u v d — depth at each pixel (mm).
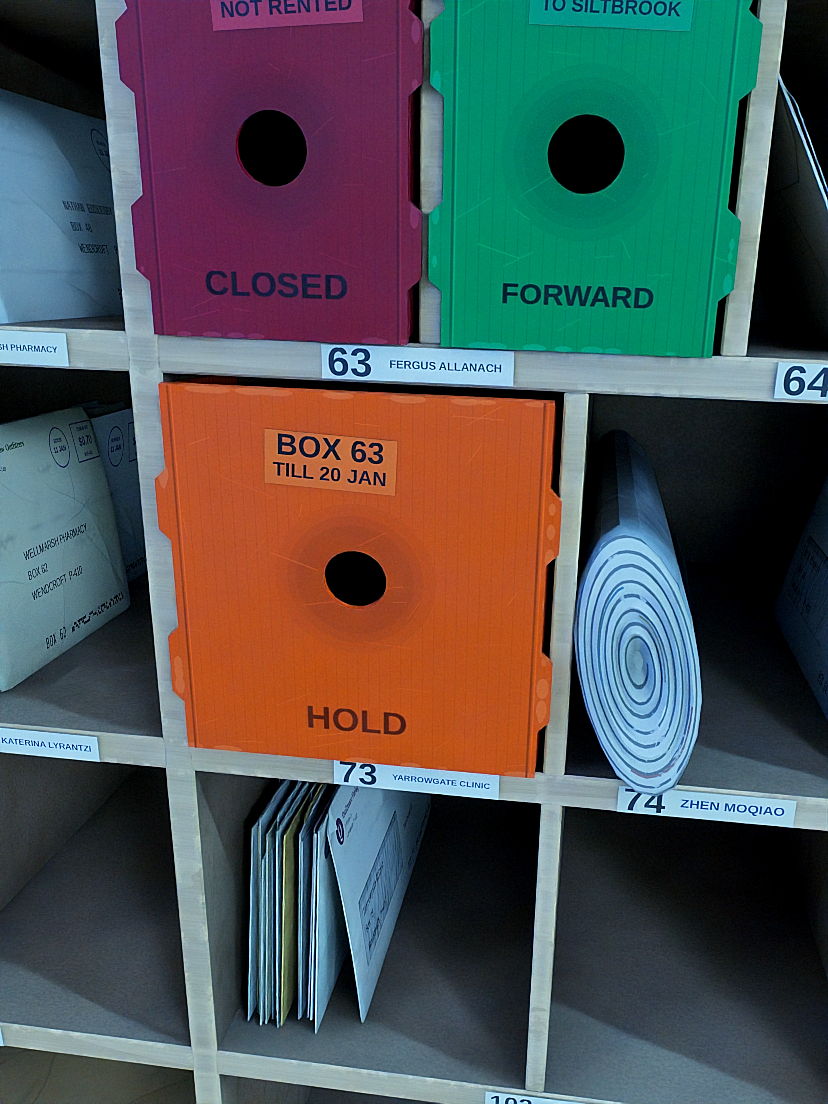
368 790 618
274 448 415
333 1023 563
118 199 394
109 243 550
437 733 450
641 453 660
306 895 553
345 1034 555
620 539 417
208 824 504
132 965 604
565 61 352
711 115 352
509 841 750
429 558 422
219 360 411
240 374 412
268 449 415
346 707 452
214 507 428
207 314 400
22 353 420
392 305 389
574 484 409
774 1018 578
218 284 395
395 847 661
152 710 507
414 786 465
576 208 368
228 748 468
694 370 387
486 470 406
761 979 610
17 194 474
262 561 433
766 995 597
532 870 714
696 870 721
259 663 450
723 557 802
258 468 419
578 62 352
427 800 771
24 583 543
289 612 440
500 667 435
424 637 435
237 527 429
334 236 383
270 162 530
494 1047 550
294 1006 575
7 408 619
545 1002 500
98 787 772
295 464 416
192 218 388
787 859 739
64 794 721
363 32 358
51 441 586
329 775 471
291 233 385
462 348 396
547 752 452
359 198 377
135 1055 549
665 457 782
